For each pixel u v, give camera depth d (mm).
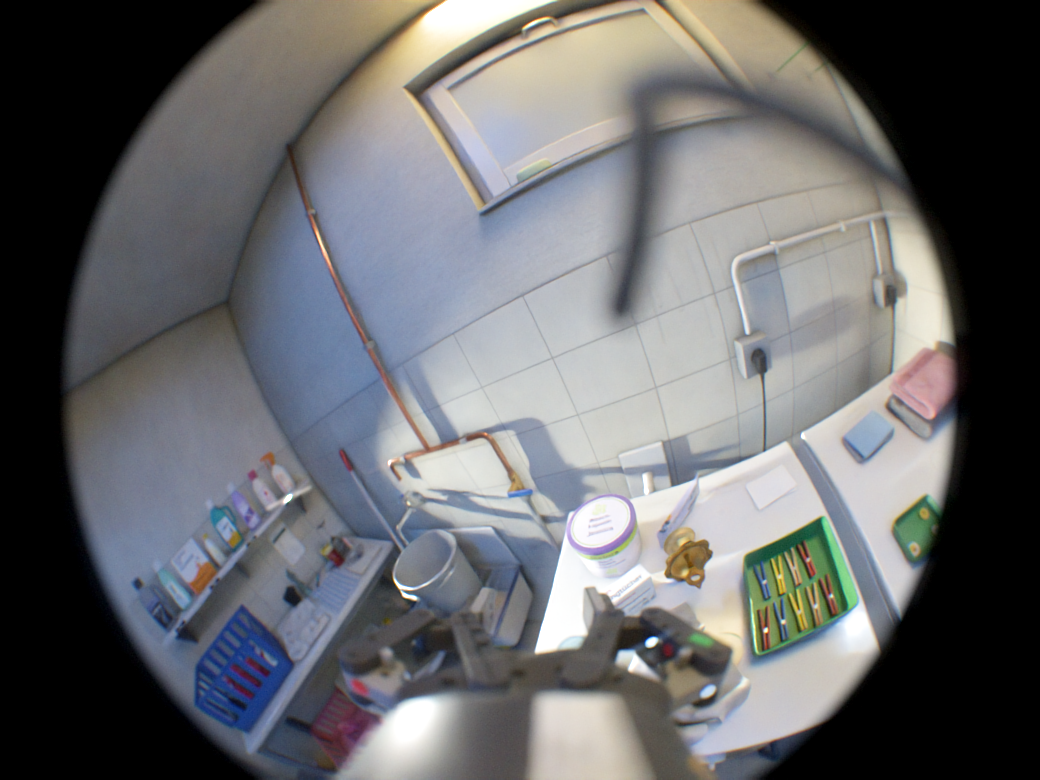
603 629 79
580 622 399
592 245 522
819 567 171
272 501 1006
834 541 159
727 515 409
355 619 1209
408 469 985
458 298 660
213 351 953
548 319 613
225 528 707
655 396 607
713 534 399
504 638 808
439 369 755
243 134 316
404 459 914
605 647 66
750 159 296
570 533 489
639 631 86
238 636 496
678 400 592
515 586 957
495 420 769
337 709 684
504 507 912
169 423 619
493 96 451
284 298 859
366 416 939
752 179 319
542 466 788
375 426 944
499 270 603
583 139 453
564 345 627
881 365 264
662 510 531
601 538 440
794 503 304
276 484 1165
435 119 526
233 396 1049
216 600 527
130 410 378
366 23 220
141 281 296
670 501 538
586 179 463
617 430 673
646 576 347
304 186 626
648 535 498
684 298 498
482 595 133
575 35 295
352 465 1121
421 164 531
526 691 52
